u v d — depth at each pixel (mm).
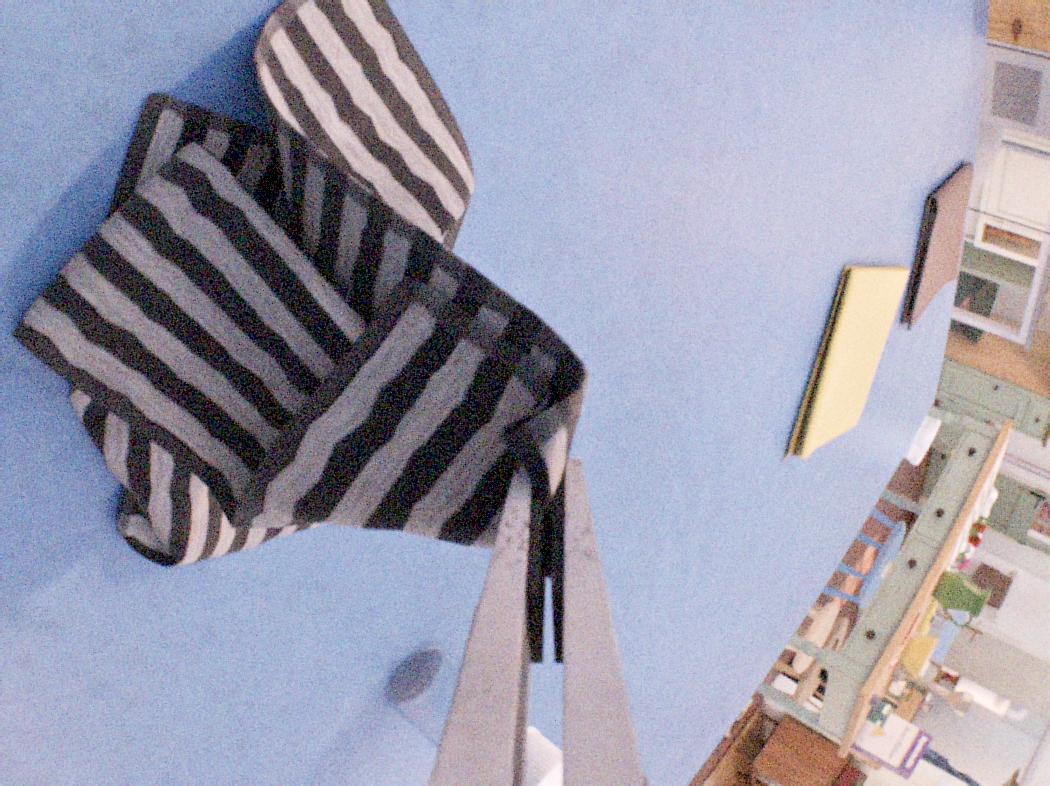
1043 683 5222
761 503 604
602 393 358
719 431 480
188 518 198
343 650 290
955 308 2755
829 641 3033
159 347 164
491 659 97
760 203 408
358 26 195
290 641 266
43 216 156
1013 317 4727
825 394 578
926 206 666
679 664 612
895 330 737
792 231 453
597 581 109
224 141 181
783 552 719
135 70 158
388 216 150
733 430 498
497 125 248
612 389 364
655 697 601
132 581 208
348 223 159
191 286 161
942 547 2471
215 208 159
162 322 163
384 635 305
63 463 180
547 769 279
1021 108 2516
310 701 286
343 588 277
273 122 163
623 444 392
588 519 121
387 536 284
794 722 4718
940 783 4077
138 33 155
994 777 8074
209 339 164
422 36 213
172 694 233
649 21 283
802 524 733
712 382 445
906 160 579
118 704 217
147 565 210
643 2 276
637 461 411
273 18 175
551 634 415
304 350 158
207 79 172
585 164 288
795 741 4634
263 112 187
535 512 125
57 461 179
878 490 986
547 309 304
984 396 4665
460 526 142
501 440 145
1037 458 5385
